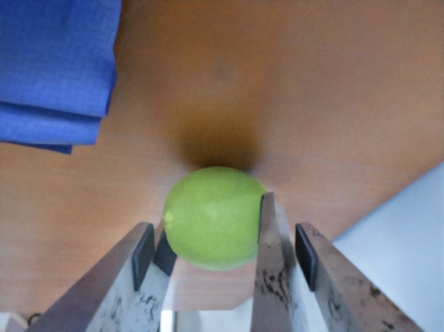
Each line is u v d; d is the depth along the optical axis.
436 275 0.218
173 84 0.146
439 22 0.128
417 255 0.234
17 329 3.770
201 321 0.829
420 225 0.234
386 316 0.091
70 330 0.085
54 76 0.097
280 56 0.137
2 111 0.107
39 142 0.114
